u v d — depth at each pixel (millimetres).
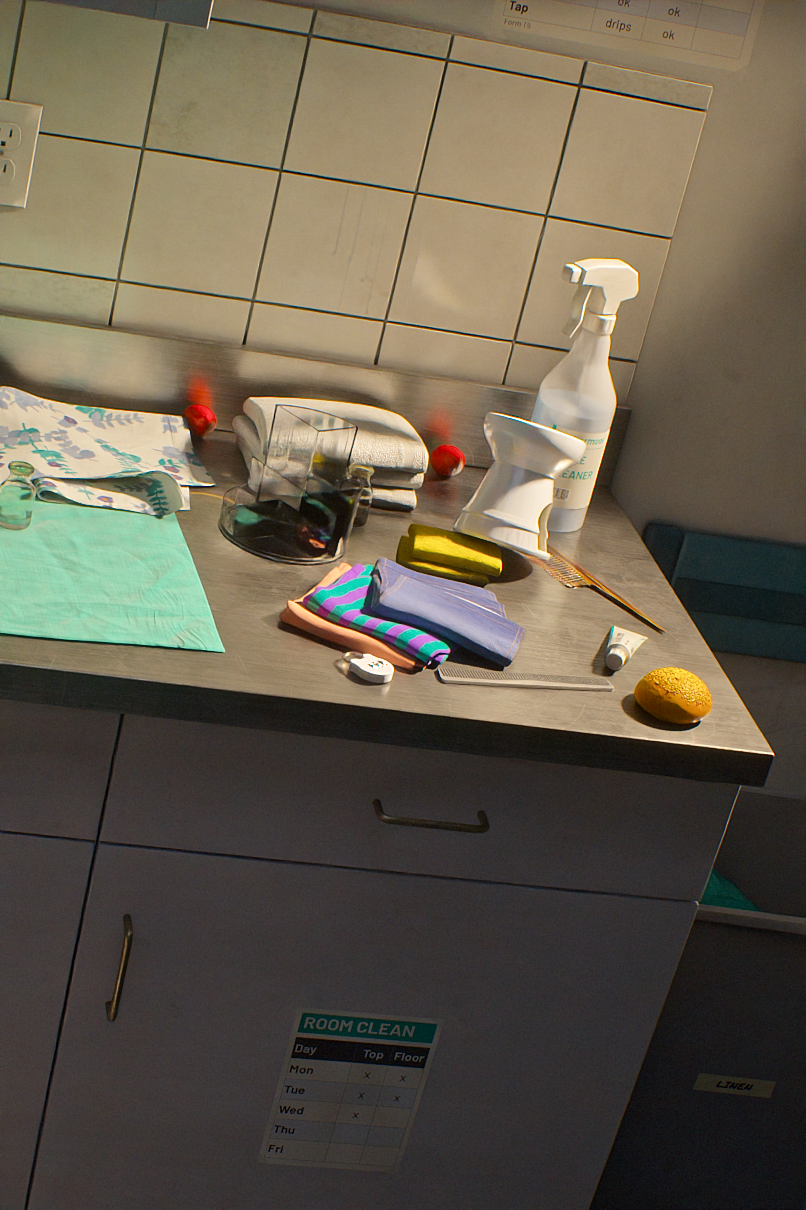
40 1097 2258
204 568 2239
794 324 2613
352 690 2074
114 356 2510
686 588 2739
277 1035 2256
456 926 2218
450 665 2160
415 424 2594
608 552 2487
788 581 2755
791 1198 2824
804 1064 2708
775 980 2639
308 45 2383
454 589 2303
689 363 2622
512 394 2590
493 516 2340
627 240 2531
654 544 2704
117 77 2373
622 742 2107
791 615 2776
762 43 2443
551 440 2326
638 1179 2791
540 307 2559
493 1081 2320
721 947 2609
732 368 2632
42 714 2048
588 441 2456
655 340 2603
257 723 2049
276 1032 2254
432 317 2550
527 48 2412
